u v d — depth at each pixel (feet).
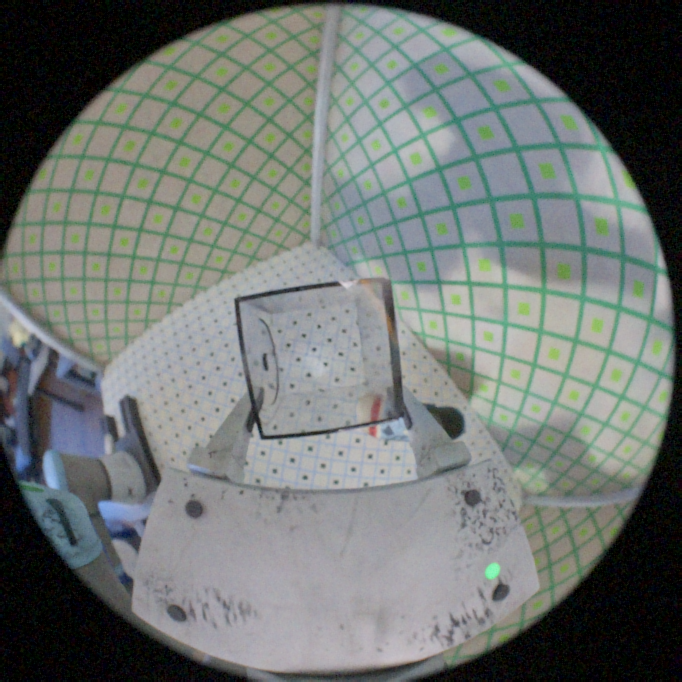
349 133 0.761
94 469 0.352
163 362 1.192
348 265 1.705
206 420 1.066
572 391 0.459
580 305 0.340
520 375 0.771
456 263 0.854
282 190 1.208
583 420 0.385
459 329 1.061
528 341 0.664
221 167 0.778
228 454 0.214
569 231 0.259
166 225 0.840
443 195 0.673
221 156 0.710
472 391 1.174
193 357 1.241
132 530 1.362
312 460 1.039
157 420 0.998
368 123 0.626
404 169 0.727
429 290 1.119
